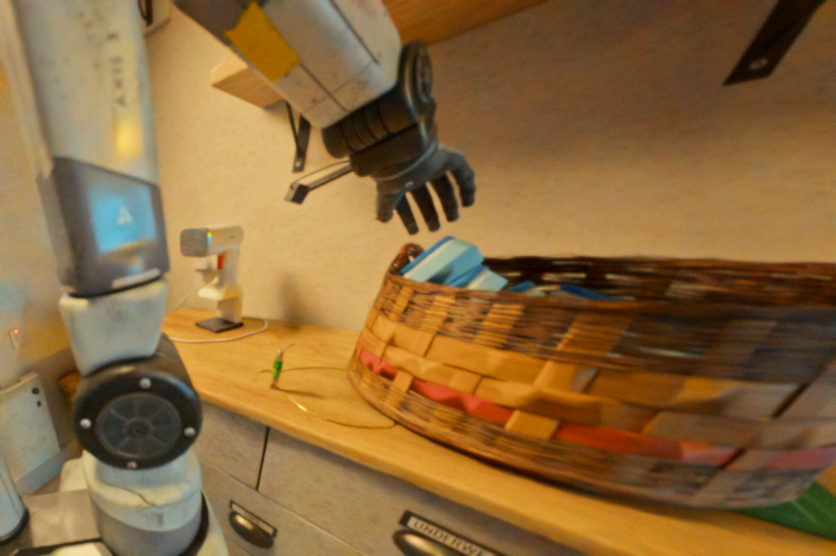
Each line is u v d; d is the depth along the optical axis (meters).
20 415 1.070
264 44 0.216
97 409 0.217
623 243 0.392
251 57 0.226
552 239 0.431
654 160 0.358
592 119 0.376
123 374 0.204
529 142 0.415
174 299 1.024
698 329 0.198
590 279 0.370
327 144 0.310
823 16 0.278
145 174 0.173
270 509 0.490
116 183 0.167
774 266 0.267
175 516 0.267
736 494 0.220
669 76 0.335
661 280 0.328
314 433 0.368
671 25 0.325
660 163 0.356
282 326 0.709
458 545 0.305
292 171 0.629
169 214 0.905
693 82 0.328
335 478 0.381
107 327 0.200
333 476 0.382
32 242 1.017
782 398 0.193
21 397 1.053
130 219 0.177
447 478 0.288
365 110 0.273
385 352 0.370
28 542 0.326
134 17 0.144
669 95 0.339
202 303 0.941
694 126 0.336
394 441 0.339
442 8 0.355
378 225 0.564
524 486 0.272
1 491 0.306
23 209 0.964
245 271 0.795
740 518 0.229
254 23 0.203
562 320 0.236
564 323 0.237
